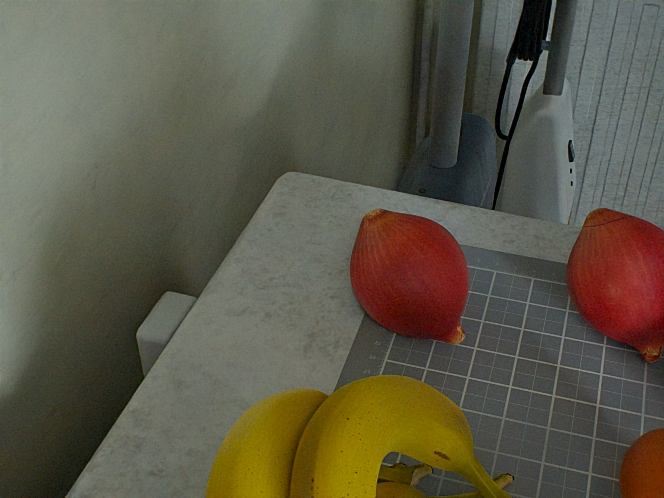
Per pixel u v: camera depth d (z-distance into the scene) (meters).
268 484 0.380
